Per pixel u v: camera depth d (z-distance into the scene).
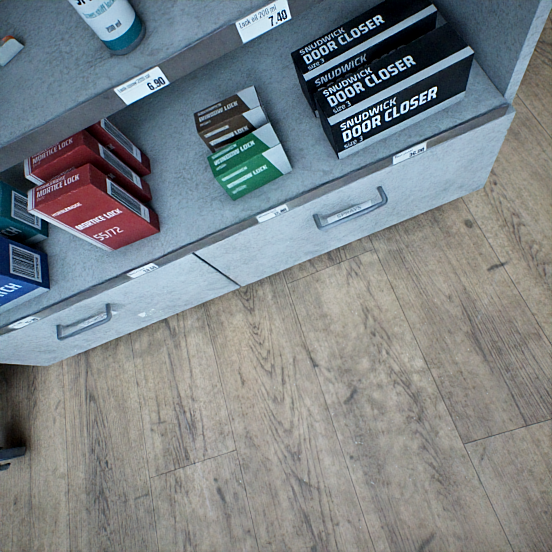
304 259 0.842
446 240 0.859
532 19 0.448
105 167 0.603
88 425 0.988
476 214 0.857
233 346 0.935
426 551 0.690
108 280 0.673
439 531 0.693
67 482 0.954
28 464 1.005
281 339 0.903
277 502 0.791
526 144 0.874
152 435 0.925
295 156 0.639
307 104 0.667
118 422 0.964
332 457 0.787
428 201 0.762
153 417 0.939
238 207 0.641
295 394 0.852
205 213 0.659
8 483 1.004
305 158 0.632
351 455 0.777
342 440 0.792
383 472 0.750
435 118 0.582
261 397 0.873
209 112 0.629
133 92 0.400
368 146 0.602
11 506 0.980
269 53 0.737
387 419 0.778
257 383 0.887
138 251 0.677
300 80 0.631
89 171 0.530
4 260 0.644
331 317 0.884
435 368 0.782
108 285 0.685
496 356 0.755
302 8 0.373
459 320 0.797
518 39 0.483
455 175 0.696
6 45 0.461
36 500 0.964
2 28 0.502
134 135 0.780
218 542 0.802
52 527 0.927
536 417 0.704
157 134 0.760
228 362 0.926
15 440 1.042
